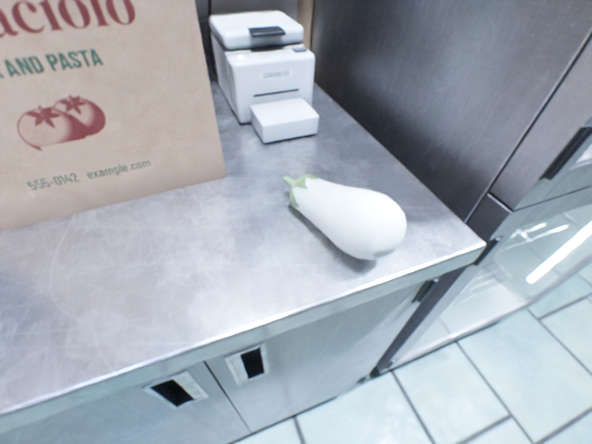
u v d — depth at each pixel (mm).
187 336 281
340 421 1003
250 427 782
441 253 354
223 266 336
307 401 809
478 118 407
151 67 308
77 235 363
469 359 1153
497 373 1116
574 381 1100
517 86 350
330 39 711
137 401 376
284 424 994
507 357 1157
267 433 976
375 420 1006
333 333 466
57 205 371
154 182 403
